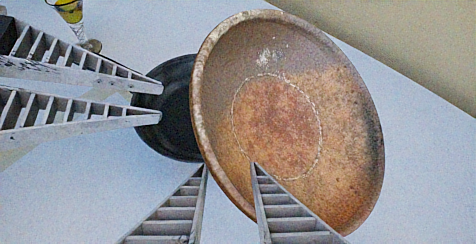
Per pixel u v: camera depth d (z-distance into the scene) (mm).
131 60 502
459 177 404
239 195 143
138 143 404
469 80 489
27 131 134
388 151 424
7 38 164
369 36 579
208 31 565
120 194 358
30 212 333
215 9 612
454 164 417
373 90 499
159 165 386
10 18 165
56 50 174
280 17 210
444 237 348
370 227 353
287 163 209
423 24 491
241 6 625
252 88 215
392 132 446
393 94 497
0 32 157
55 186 356
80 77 170
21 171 364
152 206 352
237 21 185
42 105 154
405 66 564
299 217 113
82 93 451
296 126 228
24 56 169
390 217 362
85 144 396
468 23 437
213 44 168
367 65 537
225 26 177
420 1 471
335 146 229
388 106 479
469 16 429
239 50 201
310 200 194
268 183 150
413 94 501
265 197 130
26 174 362
